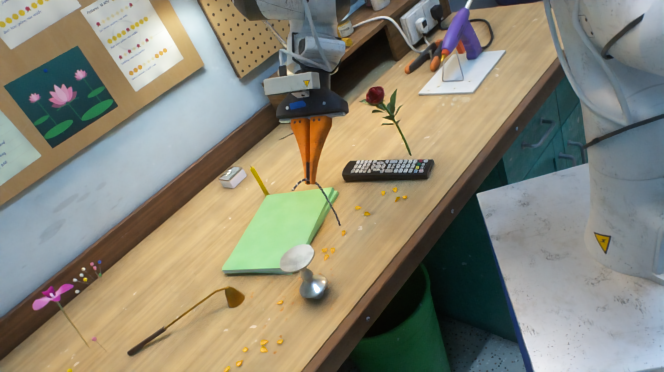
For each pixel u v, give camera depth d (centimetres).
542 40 126.1
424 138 111.2
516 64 121.6
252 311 88.3
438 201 92.4
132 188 121.8
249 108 141.4
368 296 80.5
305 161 83.9
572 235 71.6
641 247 60.1
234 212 117.6
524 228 76.2
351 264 88.0
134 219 121.7
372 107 133.1
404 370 132.3
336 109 81.0
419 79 135.5
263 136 144.3
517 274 70.0
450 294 165.5
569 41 55.1
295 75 77.9
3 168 101.6
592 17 45.2
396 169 102.3
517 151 117.1
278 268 92.3
